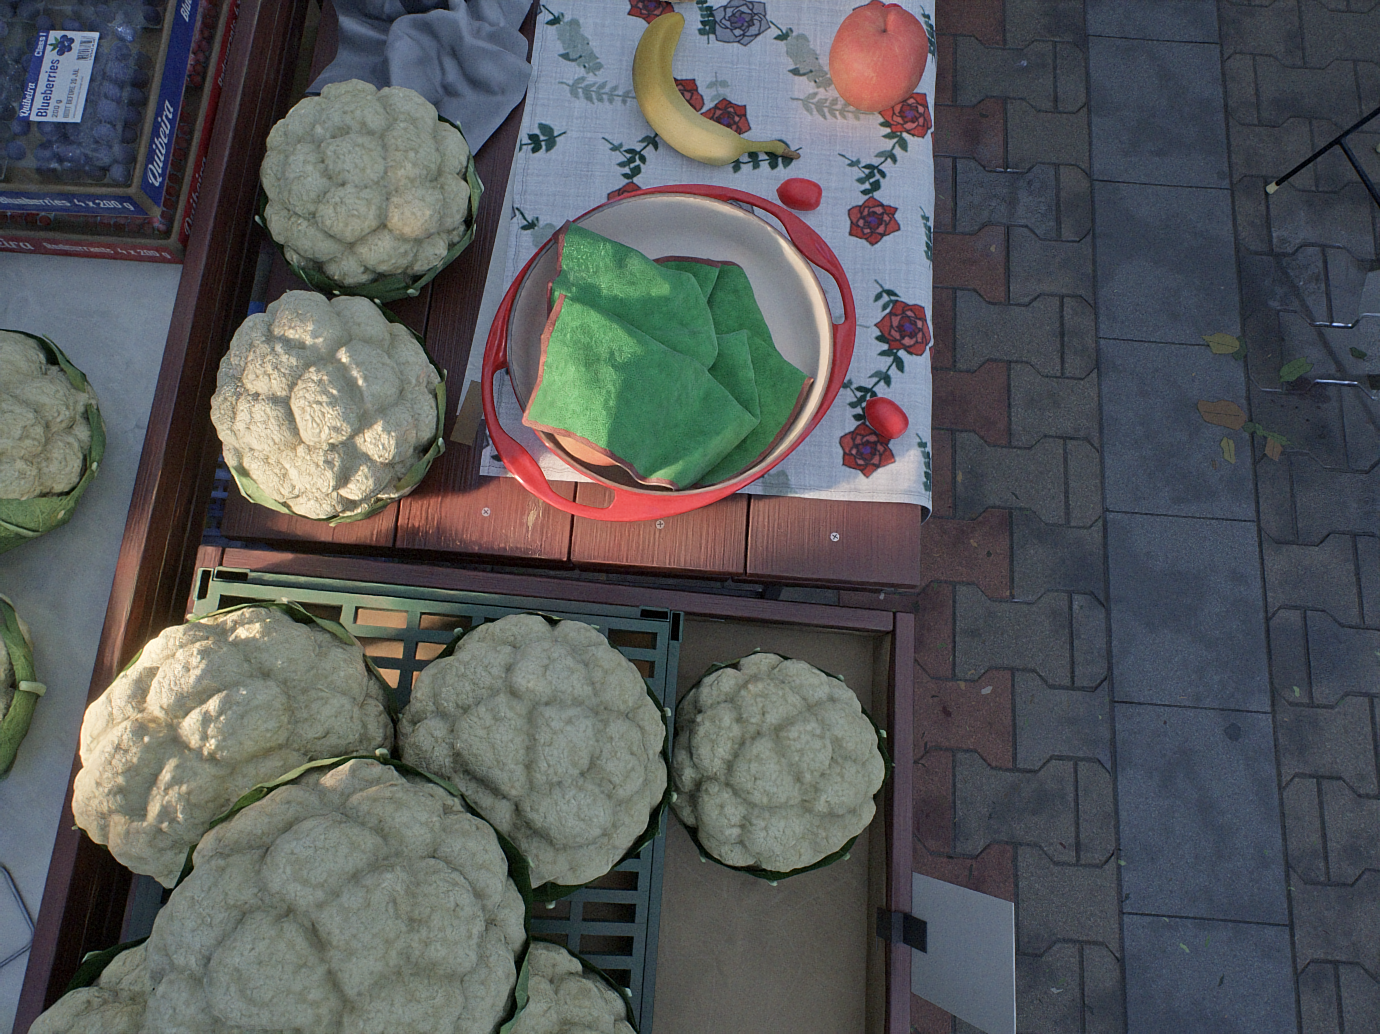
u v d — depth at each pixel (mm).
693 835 709
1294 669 1554
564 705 524
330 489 642
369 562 712
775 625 781
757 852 654
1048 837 1486
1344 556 1601
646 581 1579
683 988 726
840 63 782
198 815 476
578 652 555
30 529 626
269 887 392
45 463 620
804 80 838
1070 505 1618
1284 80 1830
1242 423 1655
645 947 631
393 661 636
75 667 670
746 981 735
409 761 524
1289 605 1582
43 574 686
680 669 782
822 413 711
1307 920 1460
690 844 752
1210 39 1851
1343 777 1513
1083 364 1681
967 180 1770
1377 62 1841
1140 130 1801
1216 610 1577
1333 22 1863
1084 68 1832
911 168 813
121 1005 470
